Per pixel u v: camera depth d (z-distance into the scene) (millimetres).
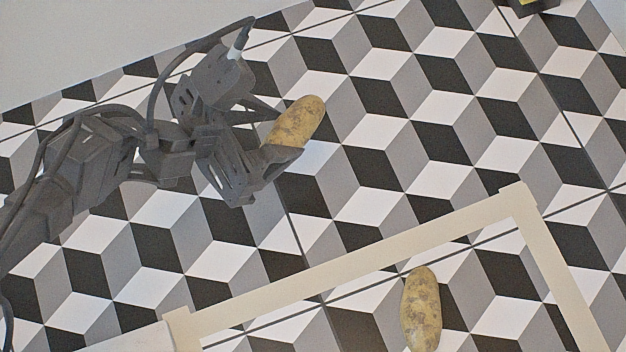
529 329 863
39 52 978
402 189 952
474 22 1057
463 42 1043
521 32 1044
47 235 600
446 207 937
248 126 1008
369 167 969
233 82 697
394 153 975
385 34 1057
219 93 703
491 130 980
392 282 900
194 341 885
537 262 897
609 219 914
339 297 897
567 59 1020
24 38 946
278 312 894
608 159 950
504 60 1026
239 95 714
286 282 909
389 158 972
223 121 792
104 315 906
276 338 880
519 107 992
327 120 1003
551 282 885
